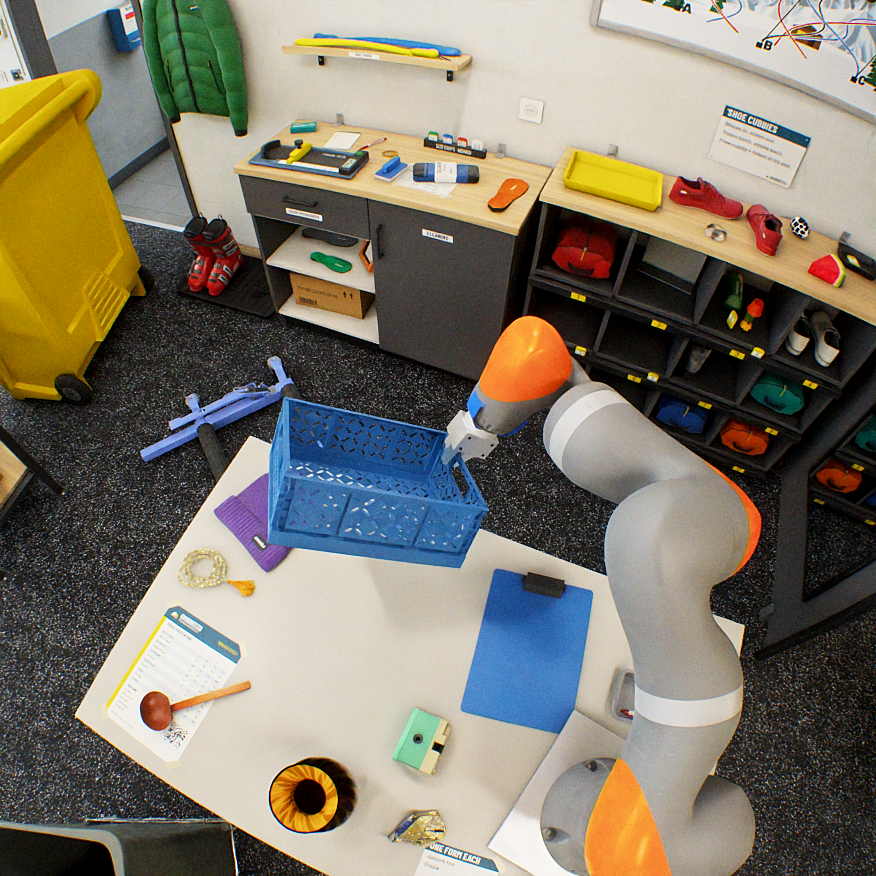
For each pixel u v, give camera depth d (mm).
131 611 1811
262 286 2750
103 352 2513
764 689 1673
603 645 1085
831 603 1390
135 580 1878
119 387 2387
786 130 1349
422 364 2449
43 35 2182
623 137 1637
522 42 1506
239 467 1310
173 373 2434
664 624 530
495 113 1758
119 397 2354
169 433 2247
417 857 853
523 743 976
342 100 1932
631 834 525
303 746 965
